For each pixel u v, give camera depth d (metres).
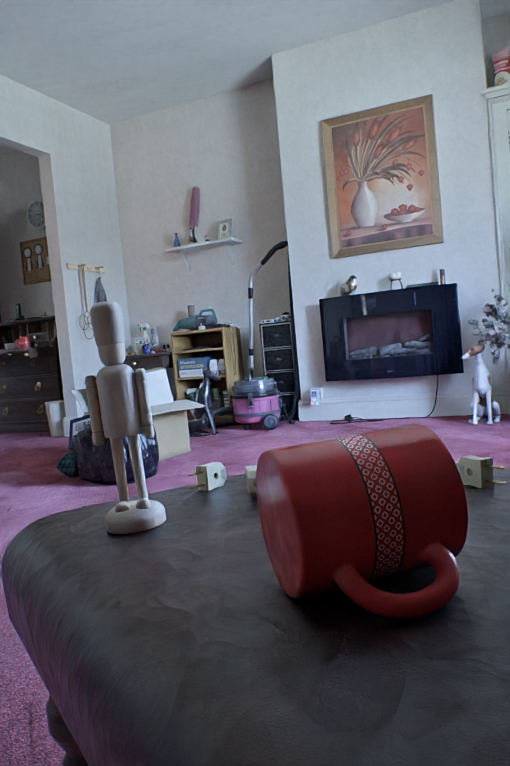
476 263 3.899
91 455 2.826
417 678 0.241
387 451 0.321
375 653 0.263
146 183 5.252
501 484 0.523
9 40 3.804
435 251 3.995
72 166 4.875
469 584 0.321
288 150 4.340
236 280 4.987
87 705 0.318
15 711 1.011
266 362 4.620
